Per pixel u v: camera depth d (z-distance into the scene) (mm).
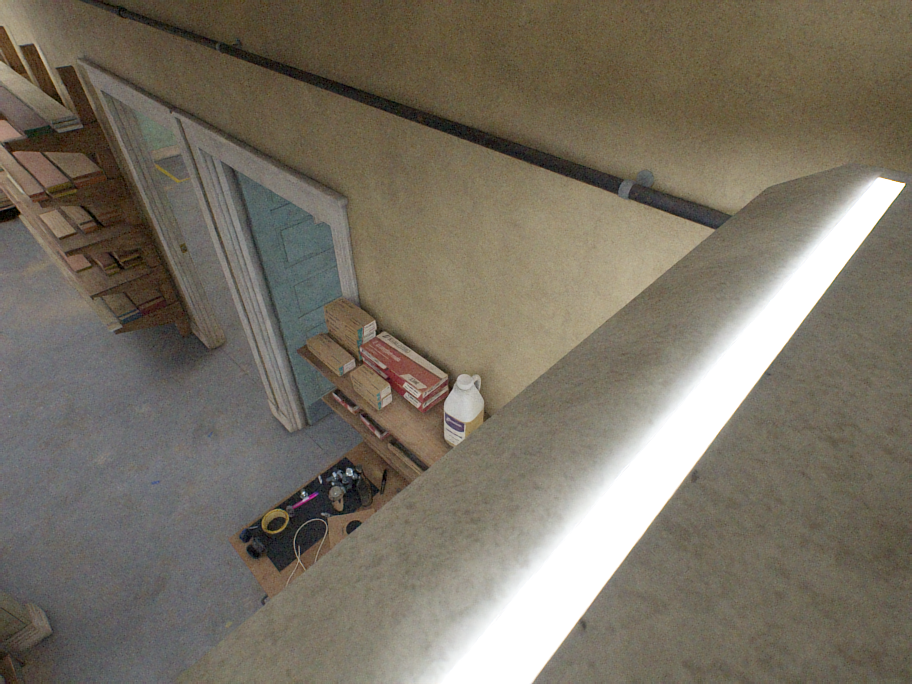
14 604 2541
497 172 1133
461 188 1240
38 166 3487
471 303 1434
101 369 4153
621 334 347
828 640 133
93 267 3938
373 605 199
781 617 137
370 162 1454
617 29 812
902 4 584
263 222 2654
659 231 926
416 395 1633
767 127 732
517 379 1453
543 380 333
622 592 143
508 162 1098
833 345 220
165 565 2955
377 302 1831
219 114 2014
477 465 266
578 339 1204
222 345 4374
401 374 1660
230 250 2685
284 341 3185
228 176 2456
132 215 3697
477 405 1442
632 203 938
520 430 281
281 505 2265
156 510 3215
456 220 1310
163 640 2661
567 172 919
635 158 893
